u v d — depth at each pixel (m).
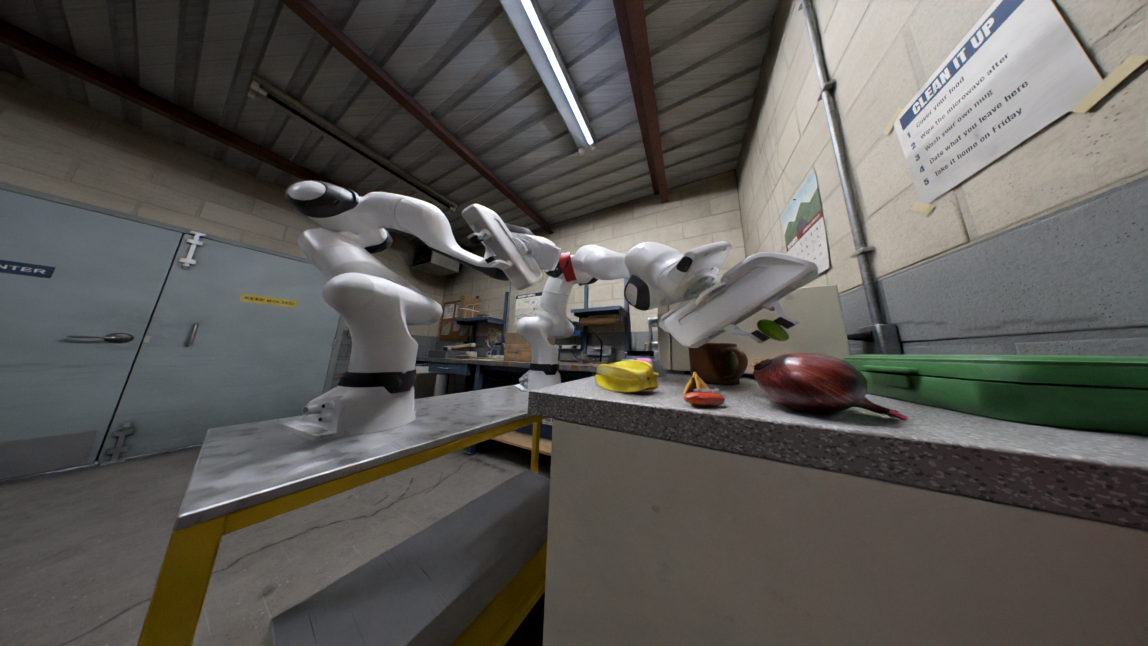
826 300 0.469
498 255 0.413
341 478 0.285
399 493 1.148
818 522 0.158
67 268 1.318
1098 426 0.165
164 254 1.567
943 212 0.393
